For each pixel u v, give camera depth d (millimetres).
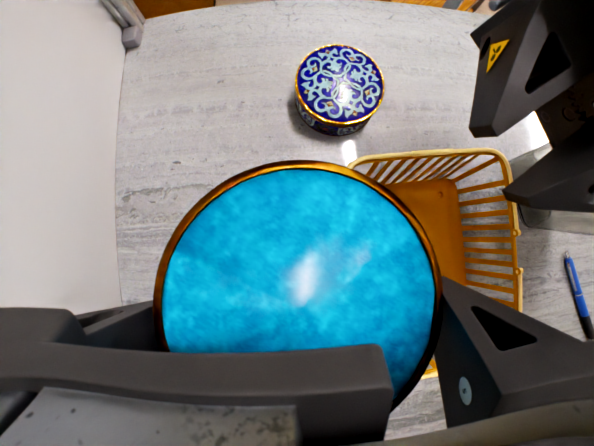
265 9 296
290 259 79
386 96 297
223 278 76
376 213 84
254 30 295
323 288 80
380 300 81
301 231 81
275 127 292
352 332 79
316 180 83
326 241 81
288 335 77
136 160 288
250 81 293
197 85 292
